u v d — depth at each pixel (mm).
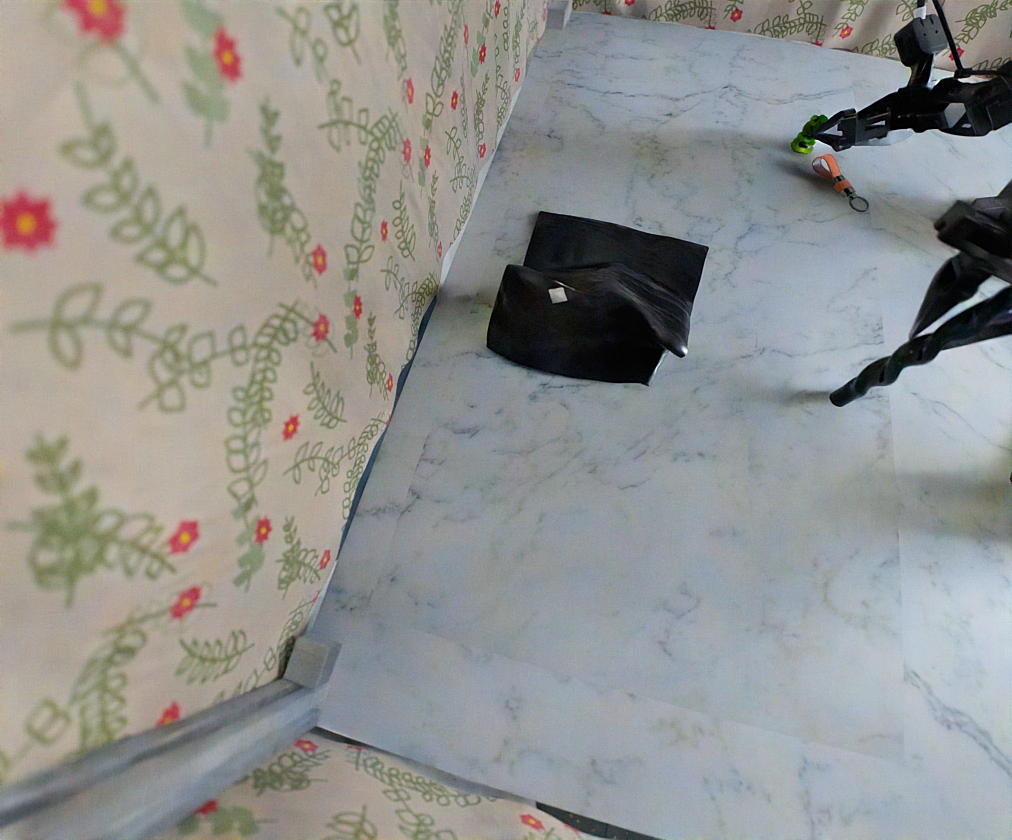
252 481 311
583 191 676
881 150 700
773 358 553
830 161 656
